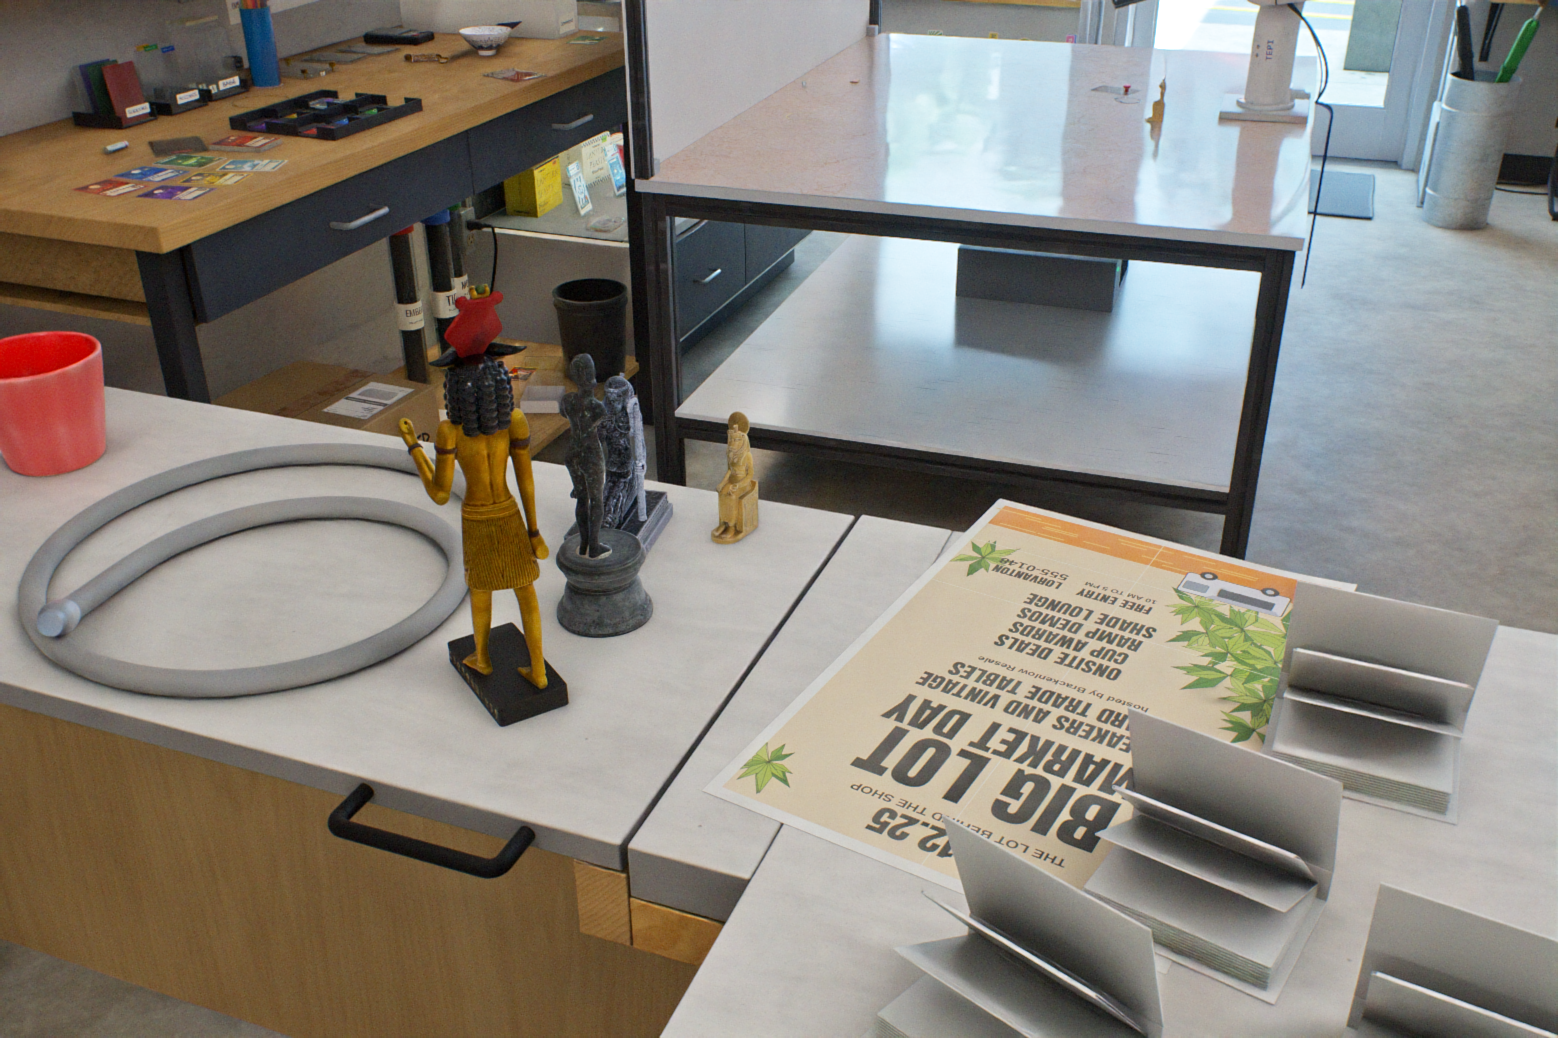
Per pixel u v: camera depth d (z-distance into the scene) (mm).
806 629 1000
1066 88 3451
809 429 2881
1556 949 597
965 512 3068
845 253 3881
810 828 815
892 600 1033
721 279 3850
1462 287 4320
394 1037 1615
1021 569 1070
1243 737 888
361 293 3236
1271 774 717
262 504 1130
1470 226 4827
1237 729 895
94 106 2340
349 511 1138
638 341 3373
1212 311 3470
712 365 3804
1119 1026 668
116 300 2074
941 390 3052
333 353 3178
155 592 1048
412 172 2361
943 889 772
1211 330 3357
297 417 2642
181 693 924
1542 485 3166
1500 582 2801
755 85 3297
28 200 1964
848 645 982
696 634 995
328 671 939
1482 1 5145
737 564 1080
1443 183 4804
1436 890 769
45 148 2221
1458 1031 631
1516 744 881
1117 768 862
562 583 1057
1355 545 2933
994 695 928
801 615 1016
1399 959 647
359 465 1232
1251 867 753
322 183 2137
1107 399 3006
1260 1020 692
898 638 988
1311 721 879
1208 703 920
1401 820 820
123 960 1750
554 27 3021
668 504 1143
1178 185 2687
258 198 2014
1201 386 3065
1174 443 2815
